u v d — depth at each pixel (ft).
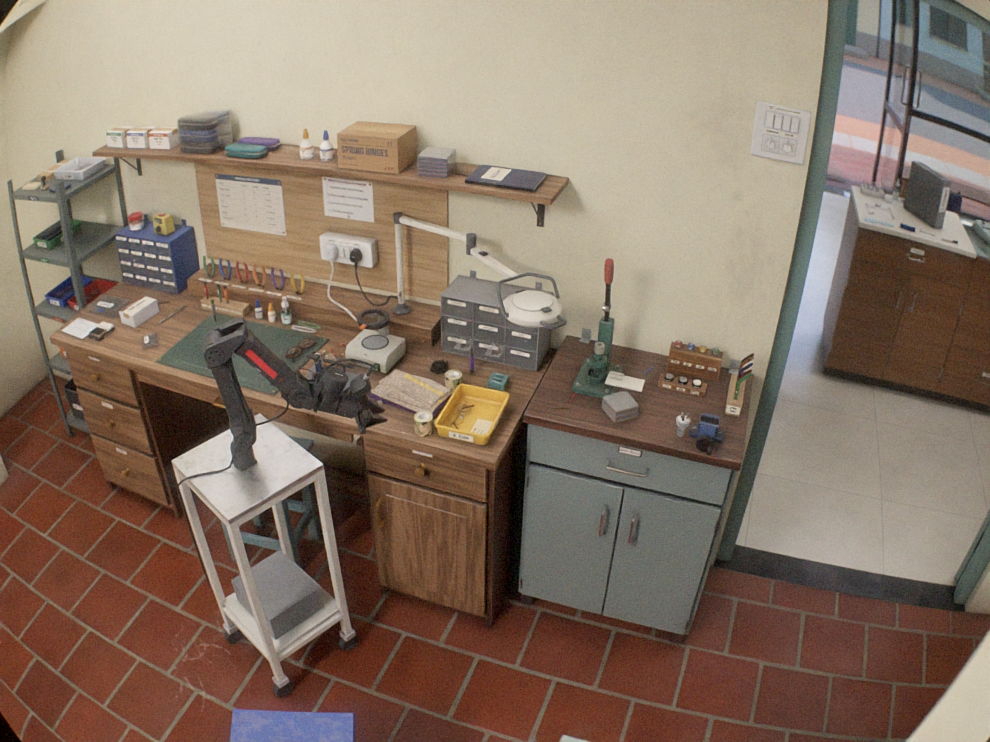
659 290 7.607
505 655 8.131
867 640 8.096
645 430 6.908
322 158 7.624
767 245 6.965
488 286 8.093
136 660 7.661
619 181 7.163
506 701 7.627
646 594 7.849
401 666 7.962
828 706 7.368
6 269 10.731
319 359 7.463
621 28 6.381
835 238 17.755
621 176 7.130
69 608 8.118
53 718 6.607
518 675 7.910
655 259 7.451
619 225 7.398
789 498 10.223
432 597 8.376
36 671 7.139
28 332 11.596
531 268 7.978
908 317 11.479
